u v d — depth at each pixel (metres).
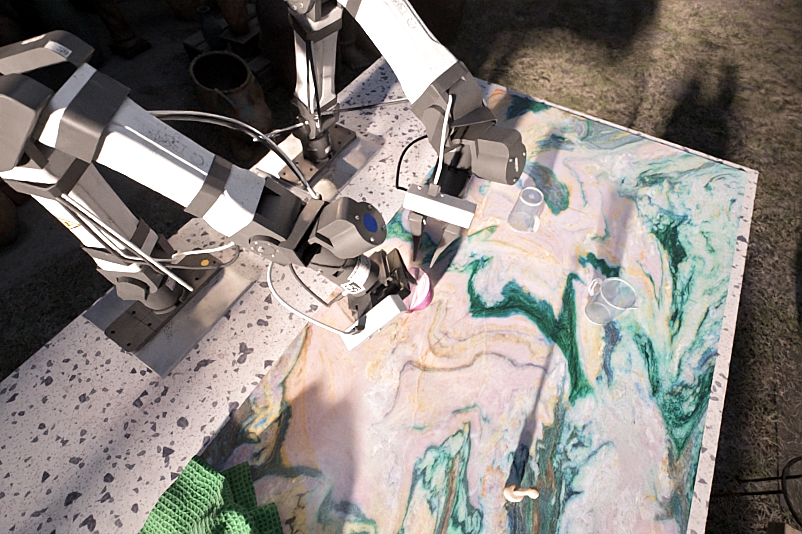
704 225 0.751
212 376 0.593
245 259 0.711
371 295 0.501
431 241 0.730
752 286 1.710
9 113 0.284
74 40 0.320
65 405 0.570
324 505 0.500
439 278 0.686
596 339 0.623
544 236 0.737
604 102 2.438
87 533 0.485
